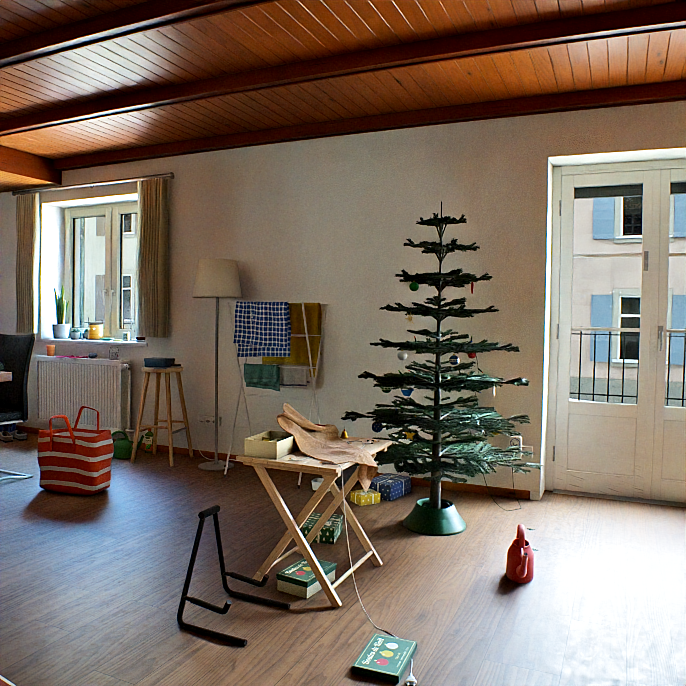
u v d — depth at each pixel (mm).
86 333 5468
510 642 2084
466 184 3931
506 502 3743
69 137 4639
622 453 3845
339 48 3061
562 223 3947
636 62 3115
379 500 3706
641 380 3777
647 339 3758
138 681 1812
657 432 3745
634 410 3797
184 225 4849
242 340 4168
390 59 3017
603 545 3014
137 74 3410
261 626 2177
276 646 2043
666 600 2396
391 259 4151
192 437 4864
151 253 4876
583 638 2107
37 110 4007
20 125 4111
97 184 5128
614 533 3188
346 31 2873
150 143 4810
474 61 3188
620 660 1960
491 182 3866
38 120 4037
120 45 3034
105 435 3766
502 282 3854
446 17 2713
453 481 2798
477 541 3070
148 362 4669
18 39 2924
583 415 3937
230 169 4661
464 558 2846
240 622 2203
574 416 3960
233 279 4391
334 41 2982
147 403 5045
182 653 1980
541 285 3758
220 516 3397
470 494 3912
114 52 3119
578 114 3642
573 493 3930
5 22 2759
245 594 2395
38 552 2793
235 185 4645
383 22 2776
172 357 4926
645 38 2839
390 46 3015
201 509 3513
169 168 4899
